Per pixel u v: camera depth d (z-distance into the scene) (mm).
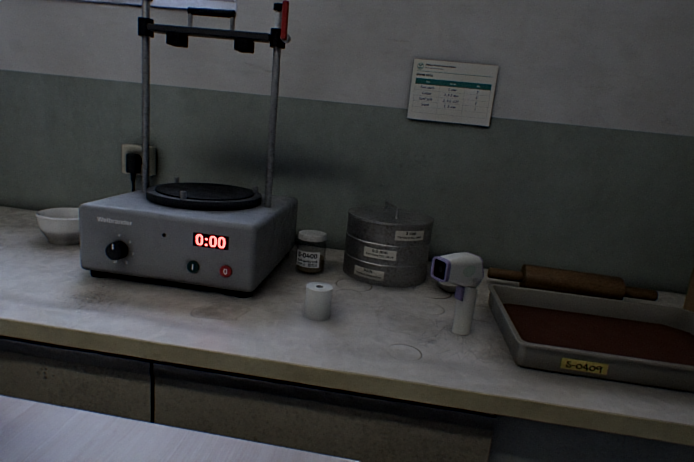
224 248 884
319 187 1303
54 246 1107
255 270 897
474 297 836
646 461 711
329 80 1238
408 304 968
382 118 1242
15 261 987
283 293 960
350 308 917
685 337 917
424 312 934
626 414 649
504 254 1279
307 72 1241
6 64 1341
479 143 1225
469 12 1161
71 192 1402
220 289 947
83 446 550
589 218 1231
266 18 1225
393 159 1262
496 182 1241
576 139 1193
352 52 1216
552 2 1134
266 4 1217
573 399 673
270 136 1012
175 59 1277
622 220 1221
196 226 882
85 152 1368
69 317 766
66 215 1191
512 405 664
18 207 1435
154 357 721
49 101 1349
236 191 1087
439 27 1177
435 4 1167
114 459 535
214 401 762
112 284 918
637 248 1232
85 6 1277
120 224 901
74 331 729
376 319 878
